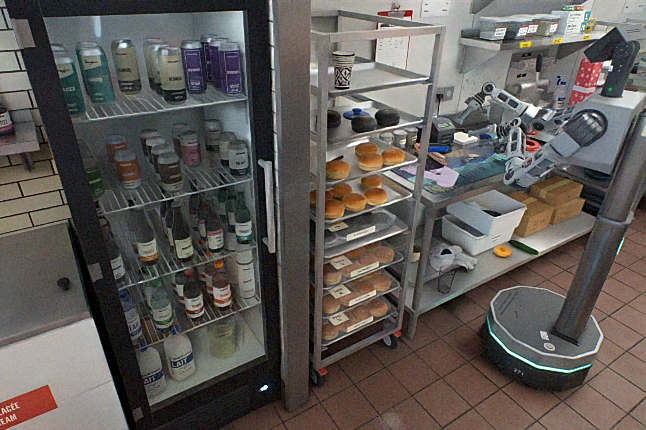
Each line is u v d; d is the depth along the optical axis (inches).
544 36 102.94
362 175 65.00
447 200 77.66
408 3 88.28
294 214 59.83
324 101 55.63
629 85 125.82
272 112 54.18
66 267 59.02
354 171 68.18
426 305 92.56
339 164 65.04
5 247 62.84
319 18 79.28
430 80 64.89
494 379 86.89
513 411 80.78
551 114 84.28
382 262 79.53
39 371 51.48
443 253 105.82
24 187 65.58
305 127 54.62
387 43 88.41
